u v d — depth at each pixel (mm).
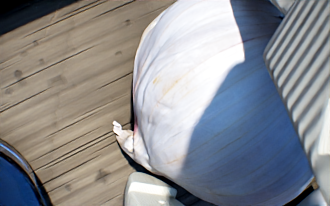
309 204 121
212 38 69
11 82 96
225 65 68
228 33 69
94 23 101
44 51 98
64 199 107
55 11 97
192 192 89
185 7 75
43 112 100
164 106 74
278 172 71
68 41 99
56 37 98
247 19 72
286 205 135
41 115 100
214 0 74
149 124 81
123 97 107
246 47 69
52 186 105
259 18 72
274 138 69
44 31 97
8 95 97
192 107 70
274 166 71
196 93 69
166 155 77
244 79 68
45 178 104
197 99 70
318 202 119
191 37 71
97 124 106
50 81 100
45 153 103
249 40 69
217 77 68
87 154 107
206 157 71
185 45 71
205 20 72
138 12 104
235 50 68
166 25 77
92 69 103
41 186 104
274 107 68
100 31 102
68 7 98
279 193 73
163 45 76
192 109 70
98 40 102
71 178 106
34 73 98
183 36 73
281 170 71
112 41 103
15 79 96
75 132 104
